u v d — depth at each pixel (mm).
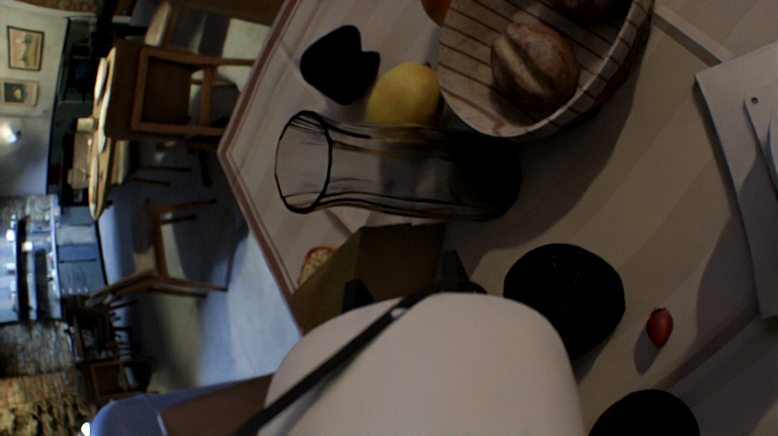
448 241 472
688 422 272
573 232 375
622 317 344
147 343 4167
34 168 5971
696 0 271
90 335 5540
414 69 424
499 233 428
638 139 327
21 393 4189
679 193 305
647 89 317
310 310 459
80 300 3965
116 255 5168
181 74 1826
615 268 348
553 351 89
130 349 4657
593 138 356
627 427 274
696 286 297
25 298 5066
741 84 249
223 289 2556
